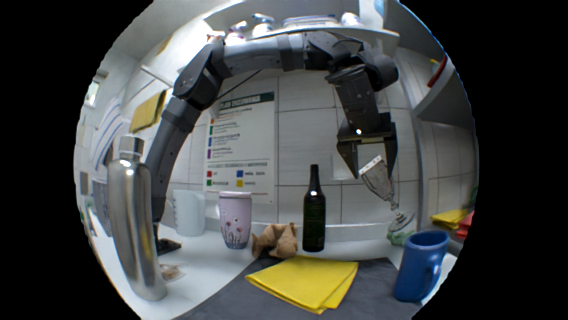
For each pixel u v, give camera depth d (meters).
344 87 0.216
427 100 0.286
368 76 0.219
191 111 0.269
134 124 0.571
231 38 0.478
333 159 0.442
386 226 0.396
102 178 0.993
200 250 0.352
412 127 0.424
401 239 0.298
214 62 0.249
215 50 0.244
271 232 0.378
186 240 0.406
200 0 0.749
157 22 0.785
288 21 0.399
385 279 0.183
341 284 0.197
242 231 0.388
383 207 0.431
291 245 0.348
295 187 0.520
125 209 0.118
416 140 0.397
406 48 0.418
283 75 0.574
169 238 0.390
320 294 0.176
